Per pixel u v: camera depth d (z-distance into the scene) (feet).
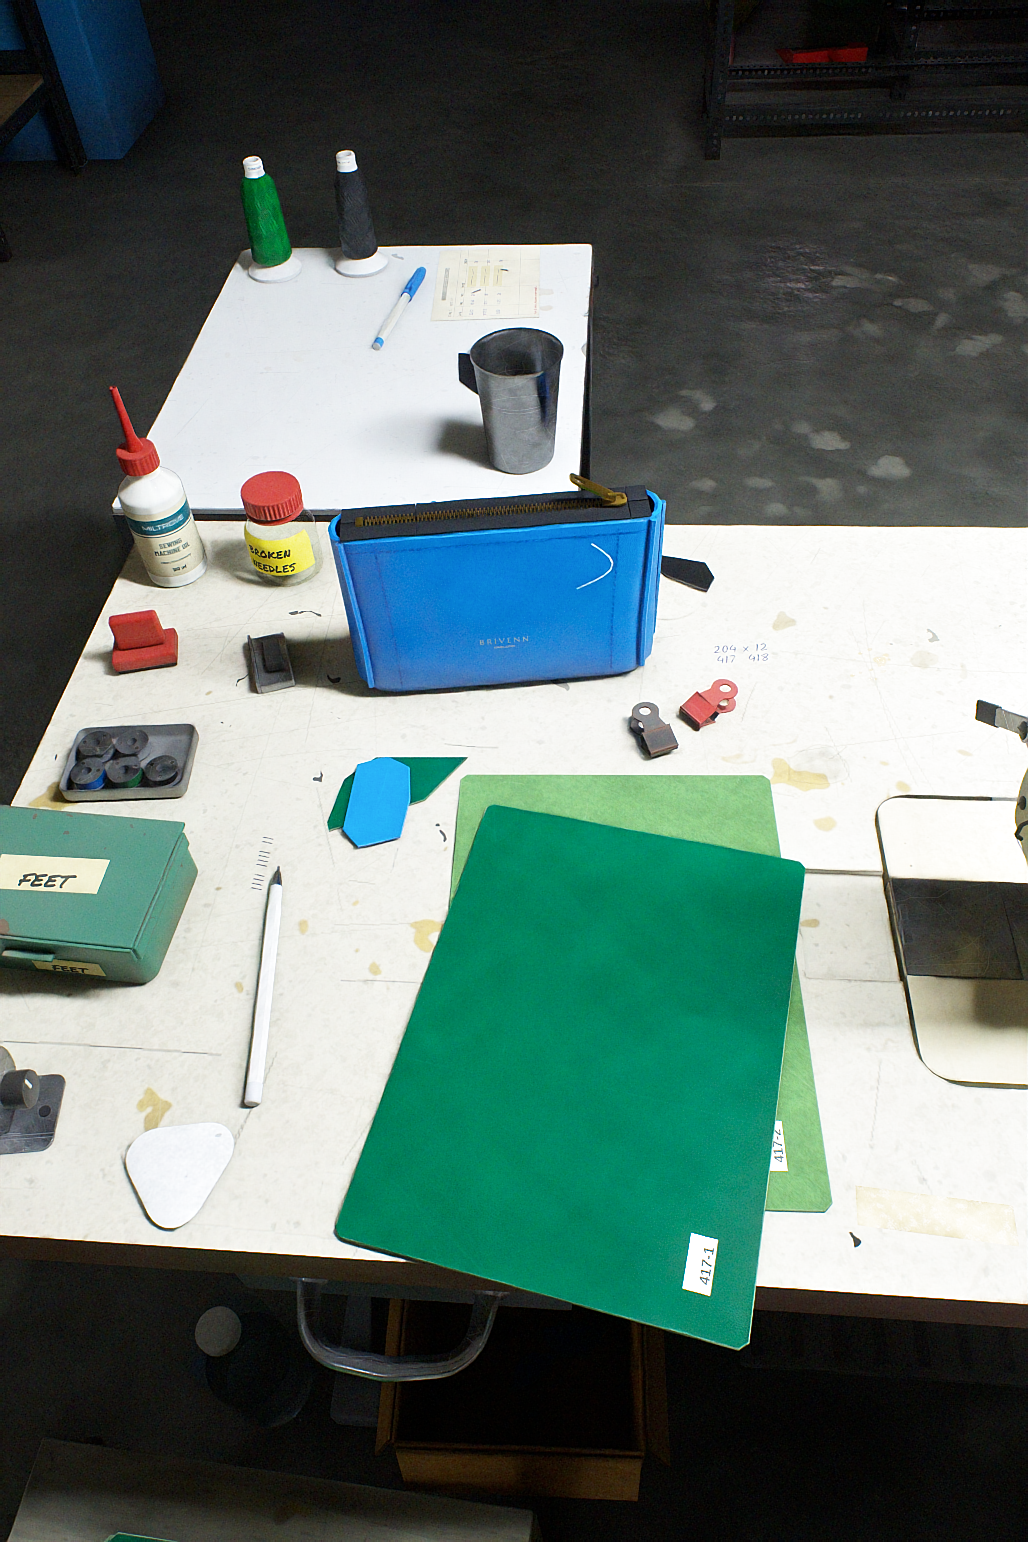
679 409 7.467
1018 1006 1.811
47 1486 2.331
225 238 9.547
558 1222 1.610
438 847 2.080
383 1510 2.274
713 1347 3.732
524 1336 3.761
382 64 12.255
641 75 11.641
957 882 1.973
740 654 2.378
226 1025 1.858
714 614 2.465
